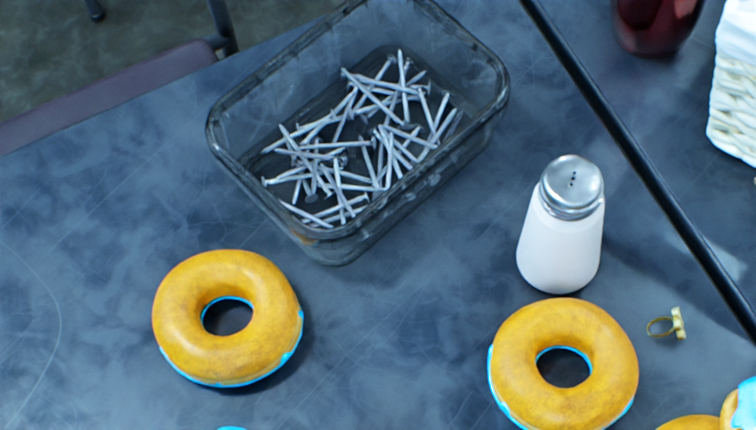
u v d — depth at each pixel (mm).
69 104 1186
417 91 840
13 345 783
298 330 767
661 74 856
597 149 833
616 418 745
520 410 728
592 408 725
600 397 727
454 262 802
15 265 805
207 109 850
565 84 854
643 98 849
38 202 824
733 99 778
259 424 760
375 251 806
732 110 788
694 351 775
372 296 793
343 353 778
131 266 804
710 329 781
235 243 809
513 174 827
